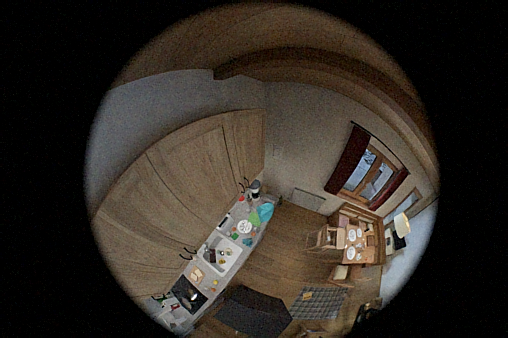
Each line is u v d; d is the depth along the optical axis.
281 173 1.897
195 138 0.305
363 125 0.550
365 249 0.566
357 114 0.526
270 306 0.362
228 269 0.683
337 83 0.310
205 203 0.480
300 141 1.283
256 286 0.916
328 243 1.099
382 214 0.768
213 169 0.470
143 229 0.100
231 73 0.337
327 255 1.252
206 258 0.776
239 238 1.016
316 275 0.944
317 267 1.095
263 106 1.164
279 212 2.229
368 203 1.119
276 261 1.359
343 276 0.467
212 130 0.361
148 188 0.149
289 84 0.762
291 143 1.382
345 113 0.642
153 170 0.164
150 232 0.133
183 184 0.311
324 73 0.258
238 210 1.323
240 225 1.145
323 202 1.665
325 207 1.841
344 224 1.363
